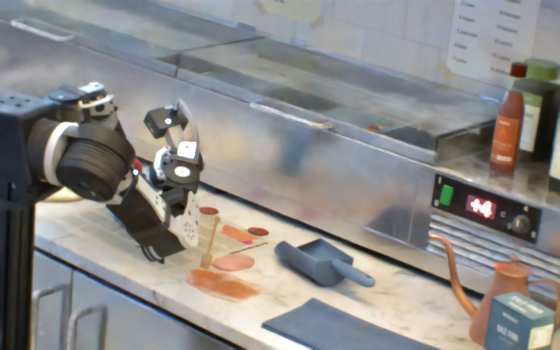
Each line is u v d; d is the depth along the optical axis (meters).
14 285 2.220
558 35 2.694
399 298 2.477
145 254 2.259
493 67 2.803
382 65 2.995
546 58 2.721
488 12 2.786
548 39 2.710
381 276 2.567
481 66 2.822
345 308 2.410
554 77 2.560
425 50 2.912
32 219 2.229
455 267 2.368
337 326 2.324
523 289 2.295
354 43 3.035
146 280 2.439
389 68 2.984
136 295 2.482
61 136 2.110
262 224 2.764
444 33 2.871
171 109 2.451
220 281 2.467
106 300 2.511
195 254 2.574
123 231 2.648
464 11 2.824
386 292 2.497
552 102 2.573
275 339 2.263
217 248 2.614
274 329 2.289
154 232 2.203
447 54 2.872
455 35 2.849
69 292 2.581
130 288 2.447
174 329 2.401
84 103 2.514
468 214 2.463
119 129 2.599
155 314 2.427
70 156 2.085
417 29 2.915
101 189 2.094
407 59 2.947
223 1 3.273
